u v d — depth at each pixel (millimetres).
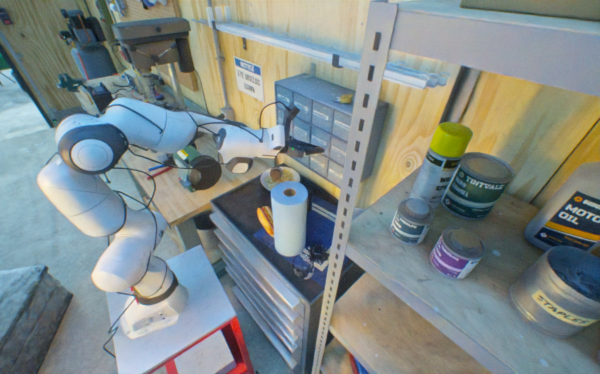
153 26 1361
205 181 1299
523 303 443
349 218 522
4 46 3067
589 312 372
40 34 3213
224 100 1636
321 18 904
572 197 484
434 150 531
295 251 1005
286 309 1005
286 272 969
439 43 279
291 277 954
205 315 950
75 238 2251
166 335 897
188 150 1333
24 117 3935
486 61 256
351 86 935
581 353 412
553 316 406
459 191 604
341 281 984
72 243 2211
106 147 548
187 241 1425
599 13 237
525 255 550
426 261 536
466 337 433
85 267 2042
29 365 1477
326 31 912
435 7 304
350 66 760
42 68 3365
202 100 1977
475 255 467
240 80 1453
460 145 499
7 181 2809
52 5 3166
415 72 692
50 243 2208
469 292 486
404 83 659
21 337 1451
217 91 1728
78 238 2252
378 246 562
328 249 1048
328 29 903
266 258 1002
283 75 1177
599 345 421
